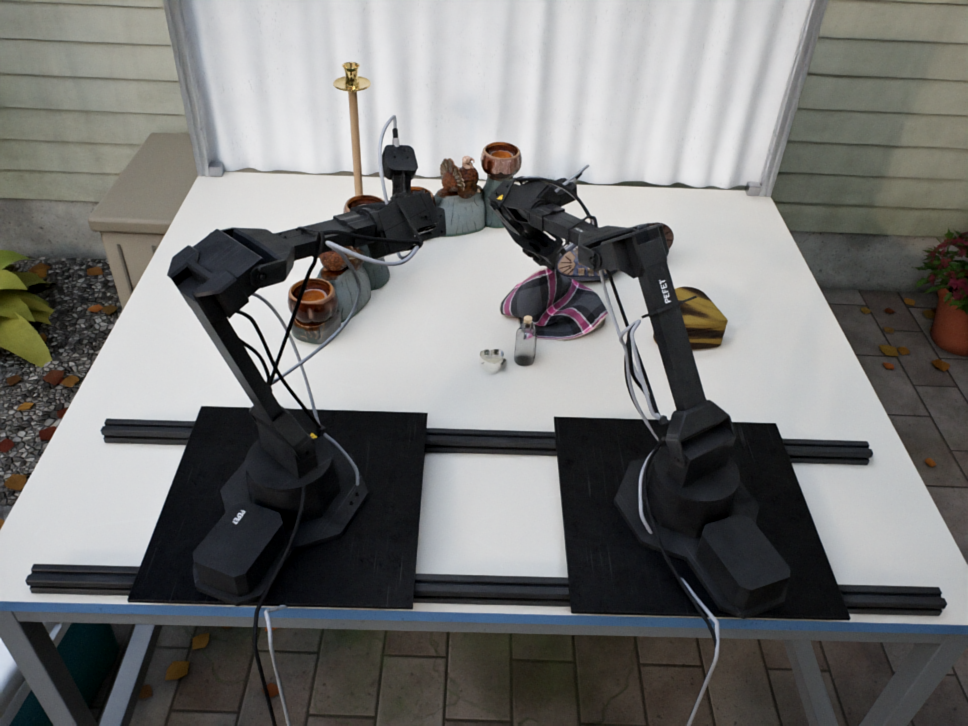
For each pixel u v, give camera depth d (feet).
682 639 6.571
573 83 6.431
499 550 4.048
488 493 4.323
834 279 10.340
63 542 3.986
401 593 3.701
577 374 5.078
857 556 4.104
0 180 9.624
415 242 3.633
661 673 6.341
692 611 3.688
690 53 6.285
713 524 3.843
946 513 7.676
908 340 9.676
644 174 6.992
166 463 4.396
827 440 4.578
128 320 5.314
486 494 4.317
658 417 3.836
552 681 6.257
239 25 6.152
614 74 6.374
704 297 5.346
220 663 6.265
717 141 6.746
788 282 5.939
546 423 4.739
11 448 7.852
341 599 3.666
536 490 4.351
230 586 3.589
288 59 6.324
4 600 3.733
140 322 5.303
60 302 9.614
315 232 3.374
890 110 8.902
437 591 3.743
